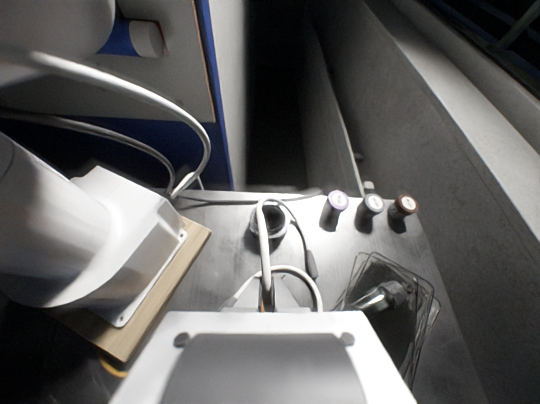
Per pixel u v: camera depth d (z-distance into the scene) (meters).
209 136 0.364
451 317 0.262
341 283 0.271
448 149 0.414
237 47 0.495
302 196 0.329
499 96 0.449
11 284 0.153
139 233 0.187
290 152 1.621
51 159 0.410
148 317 0.215
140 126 0.340
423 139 0.482
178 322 0.080
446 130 0.420
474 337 0.343
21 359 0.194
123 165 0.433
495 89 0.457
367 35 0.758
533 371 0.263
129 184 0.212
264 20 1.835
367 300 0.194
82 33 0.078
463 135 0.369
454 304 0.385
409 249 0.308
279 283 0.138
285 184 1.454
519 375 0.278
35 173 0.114
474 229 0.356
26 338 0.203
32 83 0.255
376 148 0.685
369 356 0.067
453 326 0.257
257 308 0.113
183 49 0.227
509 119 0.429
